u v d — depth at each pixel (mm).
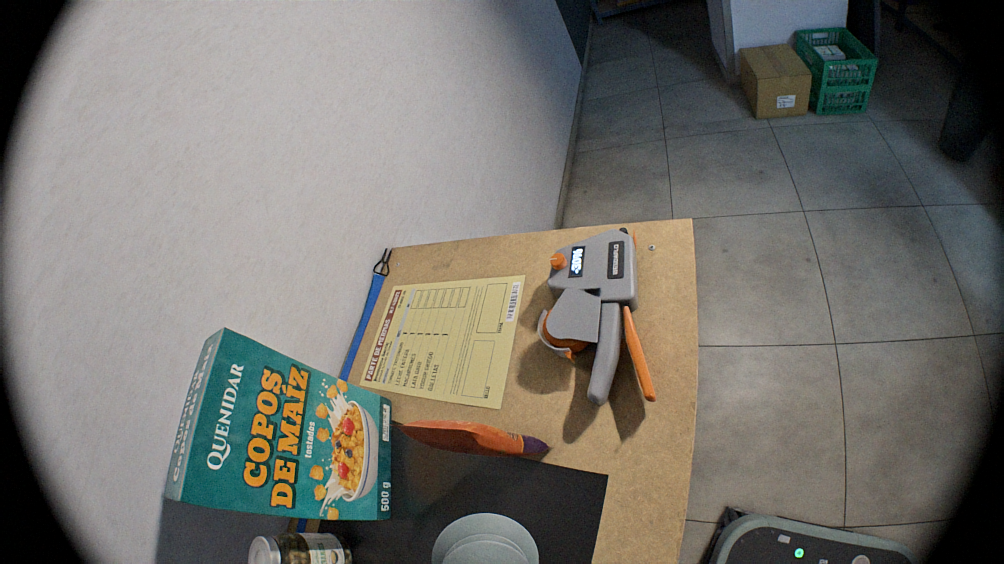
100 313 273
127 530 242
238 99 443
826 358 854
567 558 292
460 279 596
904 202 898
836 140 1195
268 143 501
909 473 533
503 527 85
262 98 482
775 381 913
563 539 306
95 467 232
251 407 299
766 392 912
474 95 1083
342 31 618
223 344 296
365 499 379
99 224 274
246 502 245
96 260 271
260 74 472
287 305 535
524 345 468
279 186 524
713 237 1298
